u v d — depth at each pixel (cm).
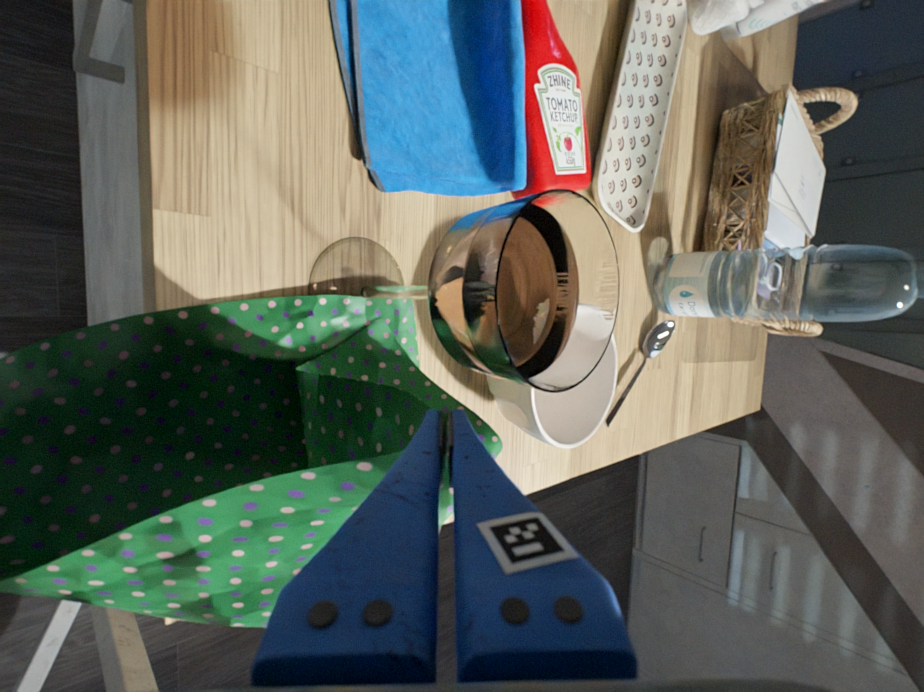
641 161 54.8
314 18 29.6
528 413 36.4
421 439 12.4
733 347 82.2
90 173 69.4
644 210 54.3
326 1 30.0
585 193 49.9
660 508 246.2
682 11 55.7
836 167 188.2
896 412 179.5
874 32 178.1
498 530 8.9
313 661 6.7
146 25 24.3
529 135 37.4
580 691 5.8
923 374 171.2
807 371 196.9
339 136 31.5
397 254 35.3
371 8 31.3
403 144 33.7
